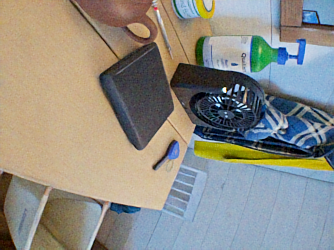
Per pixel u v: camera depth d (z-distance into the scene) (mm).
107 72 171
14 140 114
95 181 190
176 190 1407
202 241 1124
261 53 275
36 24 111
